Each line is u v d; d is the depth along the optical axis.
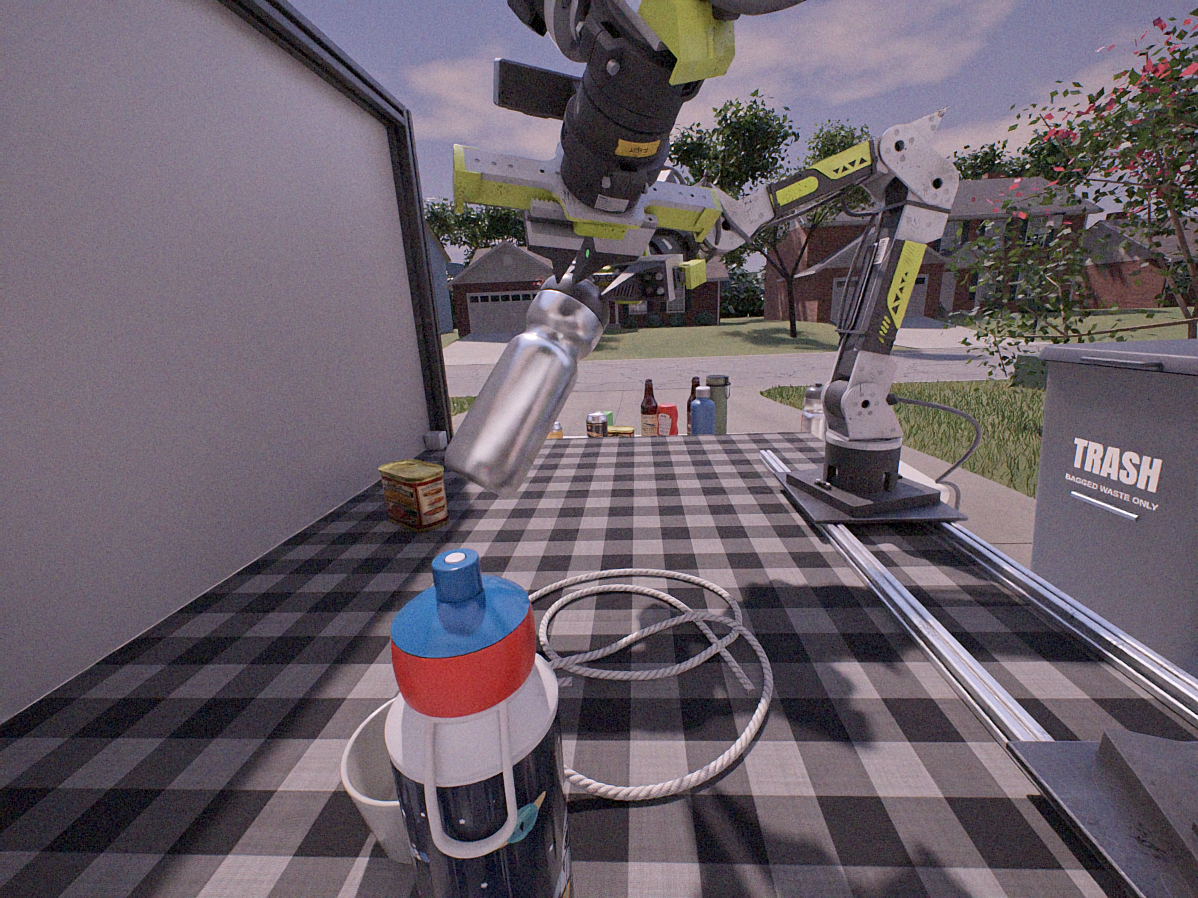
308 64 0.710
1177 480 1.282
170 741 0.339
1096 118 3.955
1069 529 1.611
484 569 0.556
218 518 0.550
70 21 0.417
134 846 0.271
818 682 0.369
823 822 0.269
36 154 0.390
